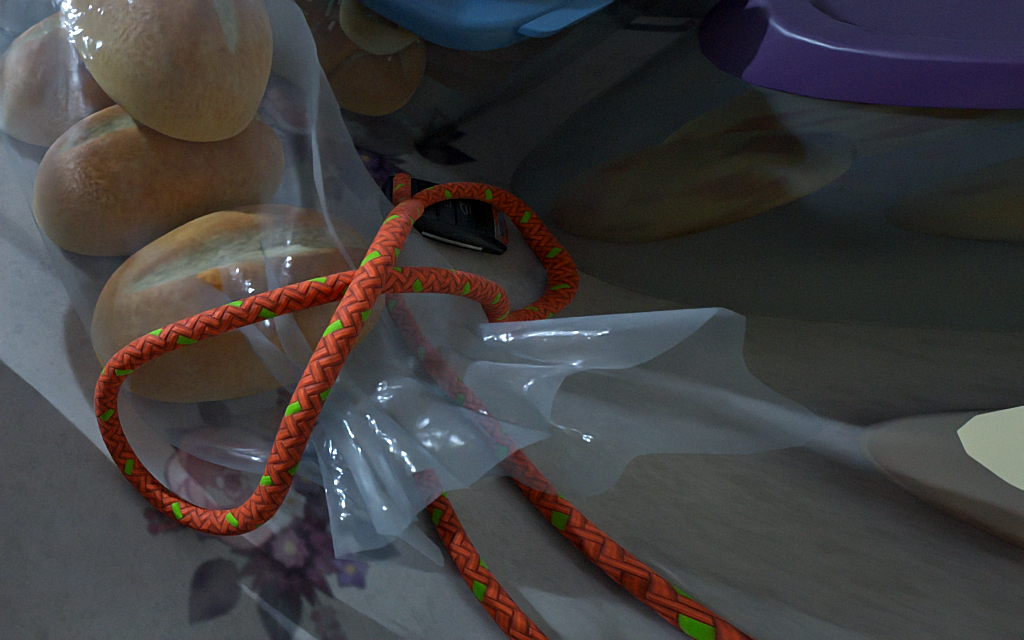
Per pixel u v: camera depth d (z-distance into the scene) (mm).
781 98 349
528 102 411
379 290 192
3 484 262
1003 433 265
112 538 250
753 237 343
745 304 319
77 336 305
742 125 352
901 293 322
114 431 252
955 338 310
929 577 259
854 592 253
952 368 302
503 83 422
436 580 241
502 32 283
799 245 339
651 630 238
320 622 232
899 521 268
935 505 272
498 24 282
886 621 250
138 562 245
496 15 285
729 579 251
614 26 421
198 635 230
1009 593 259
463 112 413
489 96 419
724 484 270
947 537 266
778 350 305
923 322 314
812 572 255
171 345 216
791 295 322
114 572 243
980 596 257
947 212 323
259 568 244
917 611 253
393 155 386
